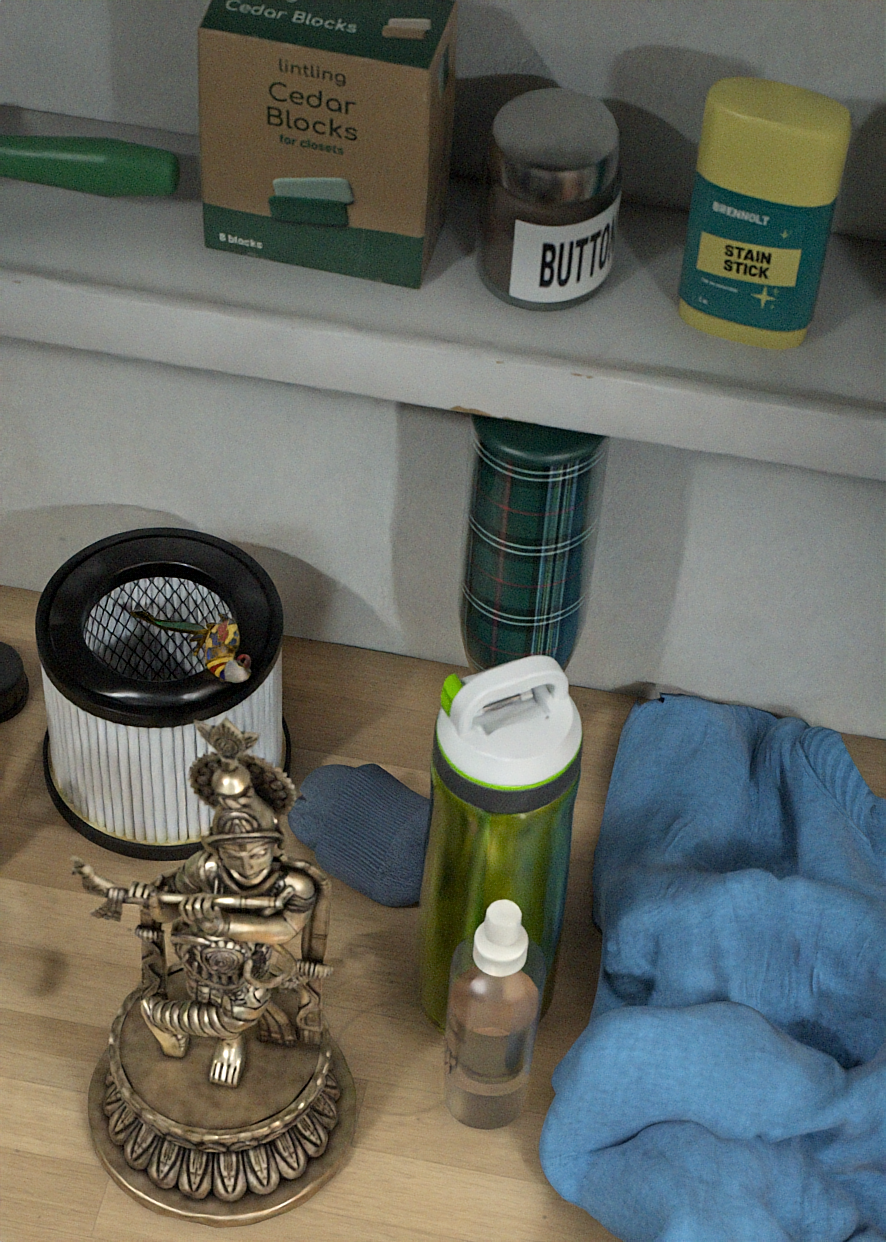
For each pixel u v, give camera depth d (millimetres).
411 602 1689
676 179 1392
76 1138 1556
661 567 1616
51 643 1576
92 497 1677
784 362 1351
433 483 1603
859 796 1620
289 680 1716
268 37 1284
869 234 1392
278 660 1590
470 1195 1536
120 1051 1505
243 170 1346
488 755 1374
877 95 1326
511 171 1310
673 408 1328
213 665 1555
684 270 1343
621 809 1637
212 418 1600
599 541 1610
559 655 1584
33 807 1670
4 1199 1538
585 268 1349
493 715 1397
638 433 1346
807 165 1264
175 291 1380
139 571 1606
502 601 1542
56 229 1402
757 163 1271
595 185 1313
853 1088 1471
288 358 1358
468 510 1514
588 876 1641
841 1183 1525
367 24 1288
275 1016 1474
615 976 1566
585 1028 1588
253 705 1579
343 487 1622
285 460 1615
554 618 1552
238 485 1640
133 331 1367
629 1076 1479
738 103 1258
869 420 1308
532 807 1396
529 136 1312
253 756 1323
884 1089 1471
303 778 1678
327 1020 1593
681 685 1695
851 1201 1516
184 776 1596
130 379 1590
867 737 1690
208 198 1367
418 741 1691
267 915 1373
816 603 1611
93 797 1631
